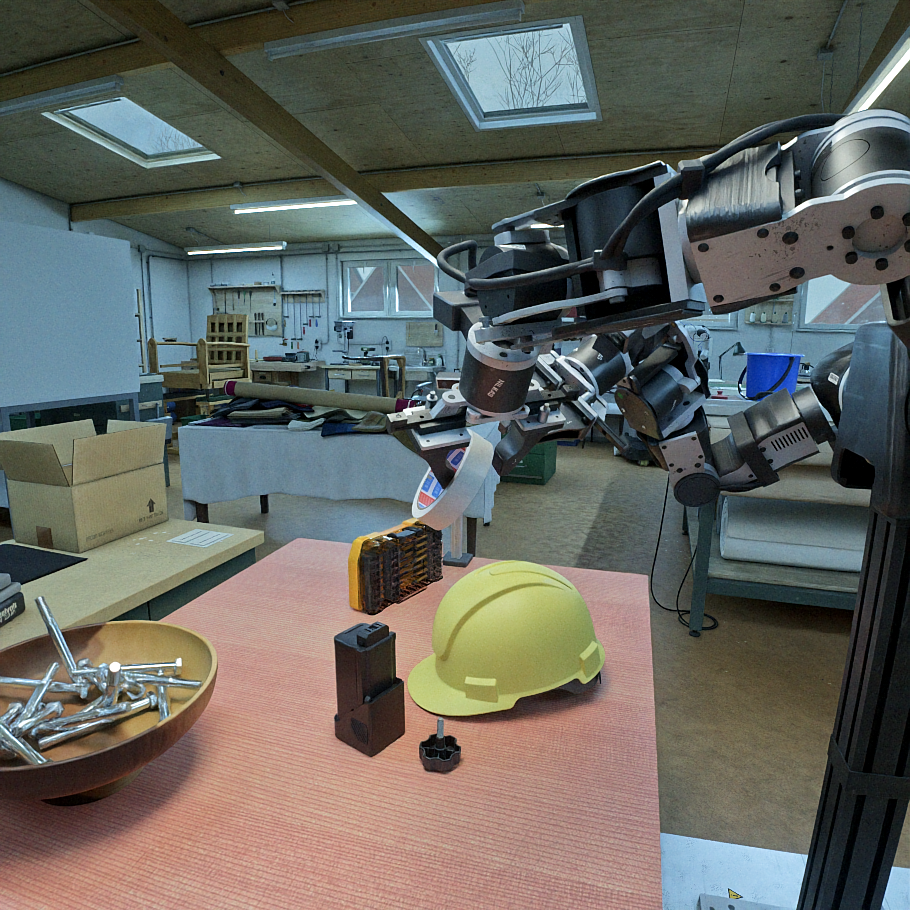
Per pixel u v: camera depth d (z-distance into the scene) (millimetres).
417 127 4694
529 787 660
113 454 1343
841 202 275
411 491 3136
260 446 3216
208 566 1285
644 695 838
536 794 650
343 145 5074
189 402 8415
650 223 353
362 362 7656
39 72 3909
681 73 3731
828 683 2139
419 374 7358
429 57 3755
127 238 7609
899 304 357
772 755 1760
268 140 5034
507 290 403
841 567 2444
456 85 4123
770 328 6431
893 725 551
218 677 867
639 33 3376
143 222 7394
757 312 6431
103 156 5447
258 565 1300
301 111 4523
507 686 776
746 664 2279
